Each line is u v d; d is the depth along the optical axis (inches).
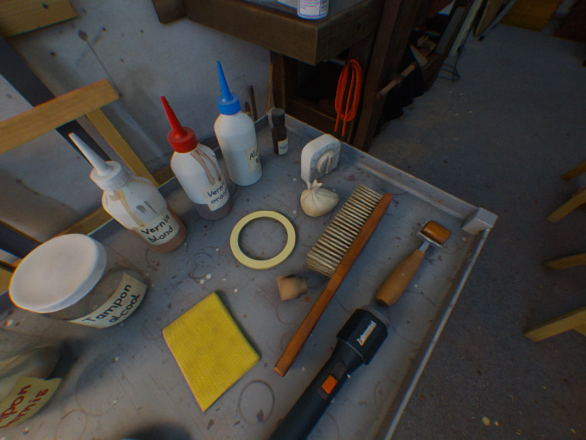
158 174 43.65
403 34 33.47
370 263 13.40
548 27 103.97
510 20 105.29
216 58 41.54
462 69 86.10
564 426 32.86
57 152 31.88
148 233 12.04
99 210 39.21
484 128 67.86
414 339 11.28
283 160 18.07
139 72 34.01
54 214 35.62
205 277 13.18
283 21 24.65
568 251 46.88
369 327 10.18
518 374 36.20
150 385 10.53
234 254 13.64
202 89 42.70
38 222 34.62
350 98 41.86
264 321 11.87
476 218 13.40
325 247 12.91
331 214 15.27
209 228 14.91
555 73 83.12
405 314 11.89
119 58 31.46
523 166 59.51
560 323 34.69
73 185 35.45
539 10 98.50
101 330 11.81
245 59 46.06
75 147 29.67
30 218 33.61
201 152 11.74
